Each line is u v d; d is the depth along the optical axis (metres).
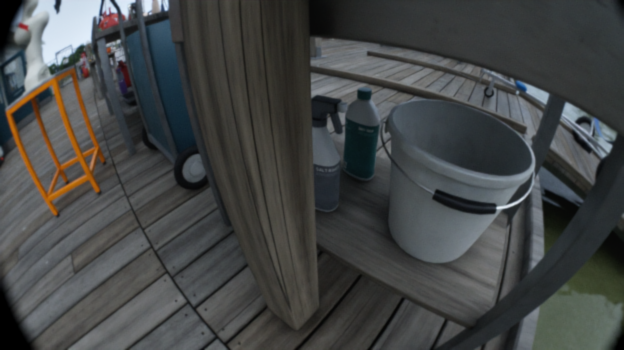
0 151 1.205
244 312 0.570
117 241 0.714
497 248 0.461
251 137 0.214
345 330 0.537
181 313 0.539
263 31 0.177
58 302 0.409
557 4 0.084
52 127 1.999
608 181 0.113
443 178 0.315
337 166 0.511
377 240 0.511
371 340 0.510
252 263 0.404
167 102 0.786
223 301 0.591
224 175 0.280
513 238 0.726
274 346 0.497
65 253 0.595
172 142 0.841
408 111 0.486
